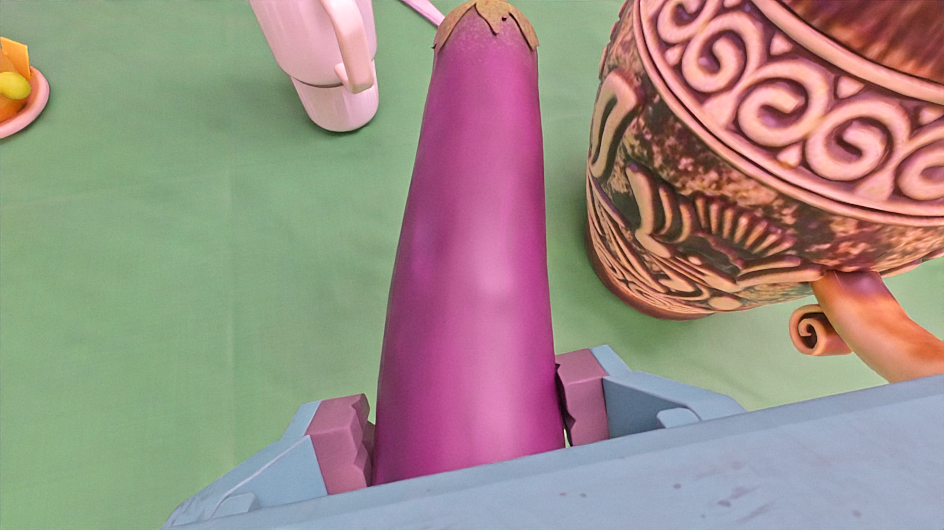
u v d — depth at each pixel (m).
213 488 0.082
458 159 0.112
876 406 0.060
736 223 0.145
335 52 0.246
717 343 0.265
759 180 0.132
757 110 0.126
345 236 0.283
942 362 0.118
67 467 0.227
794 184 0.128
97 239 0.276
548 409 0.097
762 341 0.267
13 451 0.229
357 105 0.291
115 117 0.312
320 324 0.261
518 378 0.094
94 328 0.255
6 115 0.296
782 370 0.260
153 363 0.248
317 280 0.271
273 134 0.311
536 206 0.114
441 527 0.054
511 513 0.054
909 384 0.064
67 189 0.288
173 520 0.075
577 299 0.273
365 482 0.100
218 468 0.229
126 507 0.221
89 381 0.243
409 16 0.361
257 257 0.275
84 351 0.250
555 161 0.311
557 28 0.362
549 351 0.104
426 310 0.099
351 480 0.099
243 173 0.298
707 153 0.138
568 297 0.273
